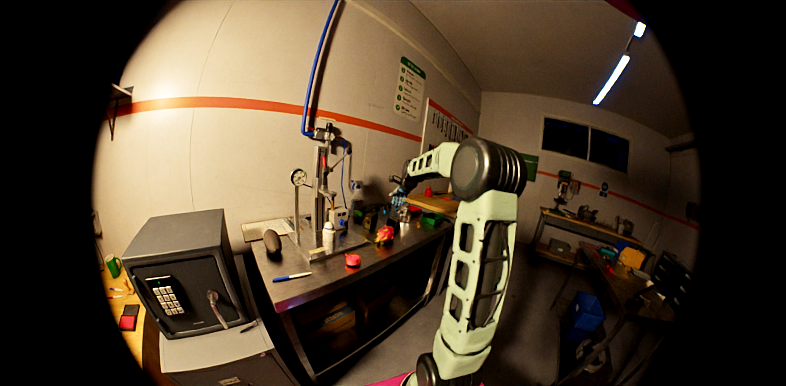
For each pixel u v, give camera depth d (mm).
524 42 1249
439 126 2023
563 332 777
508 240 271
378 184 1517
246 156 699
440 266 1769
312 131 960
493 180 237
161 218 256
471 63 2166
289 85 757
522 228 2883
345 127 1129
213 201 596
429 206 1579
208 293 268
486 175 233
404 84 1426
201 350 172
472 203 268
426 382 246
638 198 1183
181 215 336
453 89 2140
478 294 252
